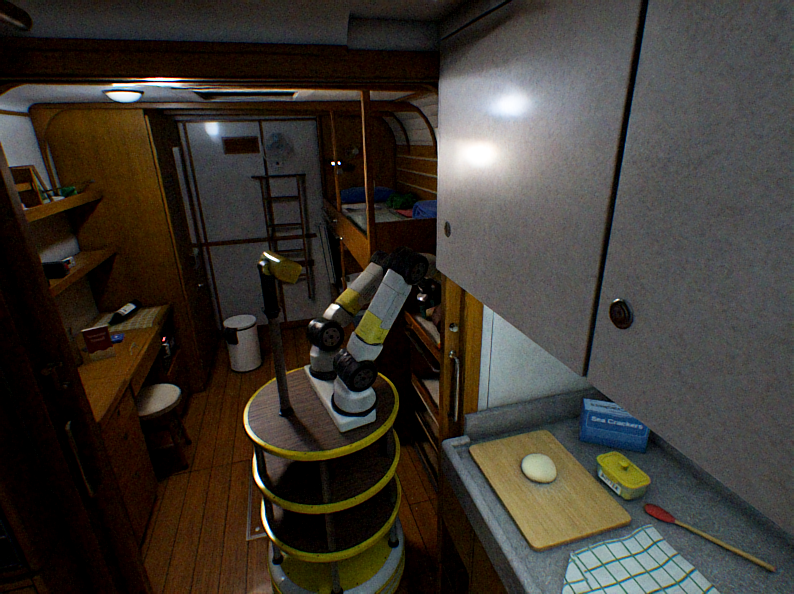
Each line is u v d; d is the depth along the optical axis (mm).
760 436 372
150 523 2152
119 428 1893
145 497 2091
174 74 810
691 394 432
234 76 839
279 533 1571
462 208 907
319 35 855
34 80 819
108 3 720
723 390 399
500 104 712
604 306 536
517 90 660
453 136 906
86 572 1144
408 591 1794
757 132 345
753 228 357
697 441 432
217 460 2565
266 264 1298
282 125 3688
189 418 2964
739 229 368
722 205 379
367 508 1666
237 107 2578
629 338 502
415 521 2129
